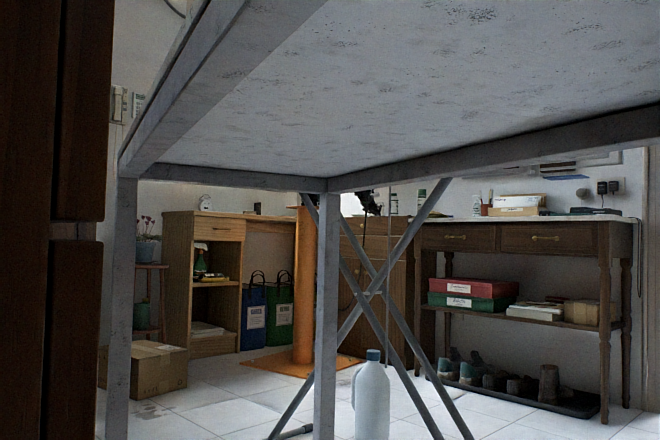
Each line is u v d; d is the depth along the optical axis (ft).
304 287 8.840
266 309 10.221
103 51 0.640
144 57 9.584
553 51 1.232
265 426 5.888
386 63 1.345
